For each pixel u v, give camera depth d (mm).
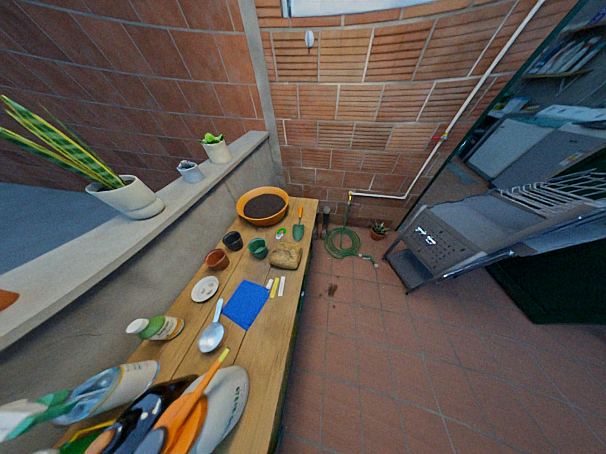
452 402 1028
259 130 1338
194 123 1402
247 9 879
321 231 1956
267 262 765
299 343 1208
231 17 917
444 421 982
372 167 1400
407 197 1580
